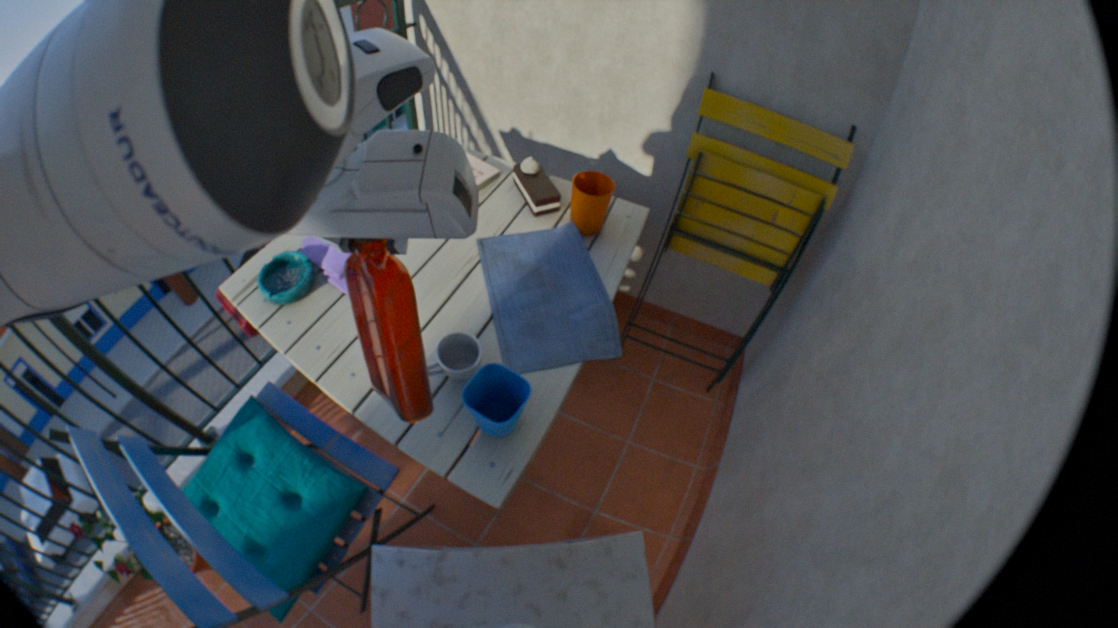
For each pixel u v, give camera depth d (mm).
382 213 259
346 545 470
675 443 981
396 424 436
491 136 1266
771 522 434
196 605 157
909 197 435
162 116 53
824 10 555
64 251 55
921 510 128
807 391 595
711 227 924
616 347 540
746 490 607
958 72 285
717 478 797
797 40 630
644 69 879
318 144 91
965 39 250
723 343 1224
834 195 696
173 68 52
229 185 68
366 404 455
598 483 911
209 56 57
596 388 1156
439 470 391
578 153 1129
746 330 1145
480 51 1094
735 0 664
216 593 497
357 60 201
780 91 716
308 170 91
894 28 464
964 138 276
